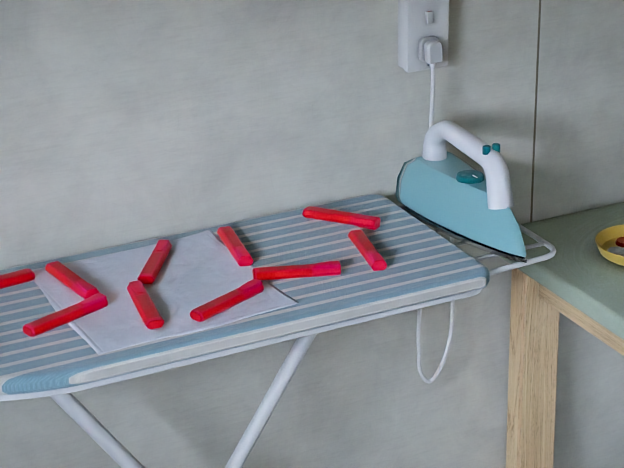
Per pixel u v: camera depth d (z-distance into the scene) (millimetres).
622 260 2439
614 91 2618
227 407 2491
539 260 2242
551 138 2594
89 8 2160
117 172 2263
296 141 2378
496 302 2663
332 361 2552
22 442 2348
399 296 2107
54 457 2382
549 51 2530
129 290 2105
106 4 2168
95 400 2379
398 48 2400
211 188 2341
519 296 2598
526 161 2587
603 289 2381
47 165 2212
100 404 2385
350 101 2396
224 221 2371
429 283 2131
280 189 2395
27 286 2146
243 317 2044
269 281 2146
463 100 2489
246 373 2485
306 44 2328
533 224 2613
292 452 2579
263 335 2029
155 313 2031
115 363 1947
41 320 2019
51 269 2168
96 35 2177
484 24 2457
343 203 2398
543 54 2527
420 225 2315
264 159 2364
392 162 2469
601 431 2877
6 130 2167
